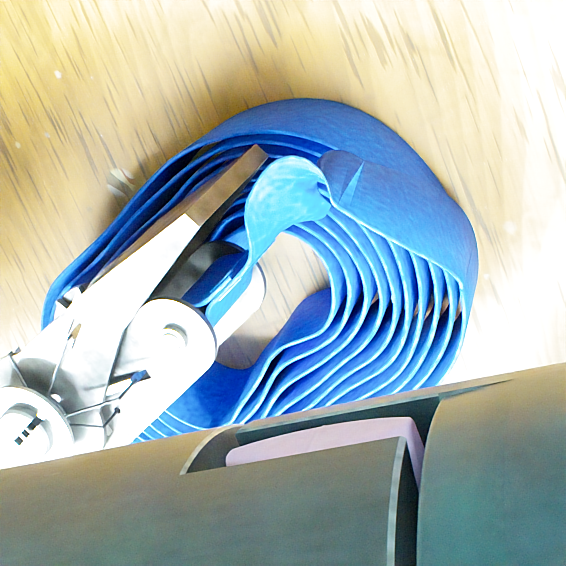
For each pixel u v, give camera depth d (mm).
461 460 72
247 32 324
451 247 309
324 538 72
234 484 78
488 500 69
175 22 331
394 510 71
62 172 379
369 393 343
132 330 316
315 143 310
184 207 301
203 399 386
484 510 69
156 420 389
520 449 70
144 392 327
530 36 290
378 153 309
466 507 69
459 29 297
